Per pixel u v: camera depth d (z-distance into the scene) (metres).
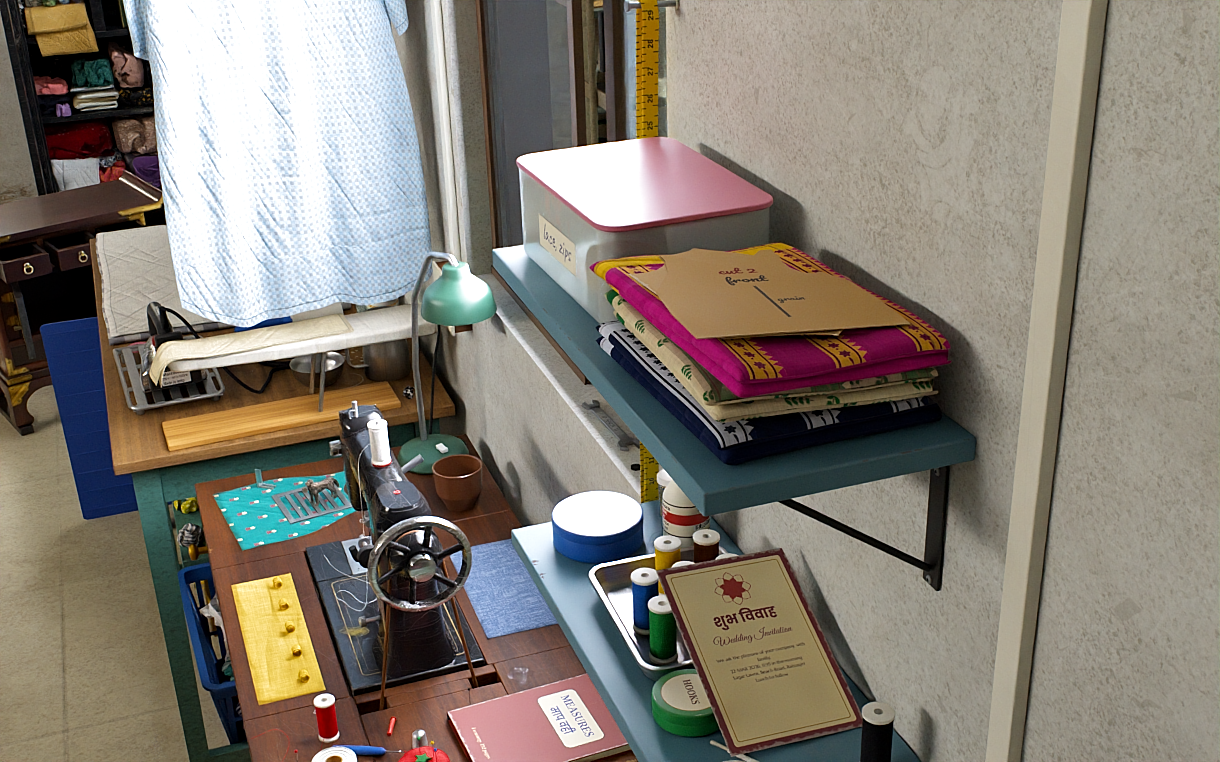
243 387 2.669
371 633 1.964
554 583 1.378
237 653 1.945
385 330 2.501
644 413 1.021
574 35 1.789
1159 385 0.789
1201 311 0.748
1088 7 0.773
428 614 1.862
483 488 2.336
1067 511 0.891
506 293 2.314
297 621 2.008
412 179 2.453
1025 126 0.864
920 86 0.968
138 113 5.692
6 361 4.196
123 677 3.185
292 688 1.870
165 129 2.269
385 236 2.480
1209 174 0.726
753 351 0.929
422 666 1.880
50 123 5.758
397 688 1.864
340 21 2.312
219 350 2.430
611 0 1.802
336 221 2.451
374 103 2.379
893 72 0.997
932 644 1.086
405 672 1.874
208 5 2.230
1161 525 0.808
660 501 1.477
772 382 0.924
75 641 3.315
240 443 2.468
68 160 5.717
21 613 3.427
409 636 1.863
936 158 0.964
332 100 2.359
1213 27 0.706
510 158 2.198
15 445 4.227
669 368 1.006
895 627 1.139
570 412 1.935
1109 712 0.886
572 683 1.839
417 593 1.844
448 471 2.300
